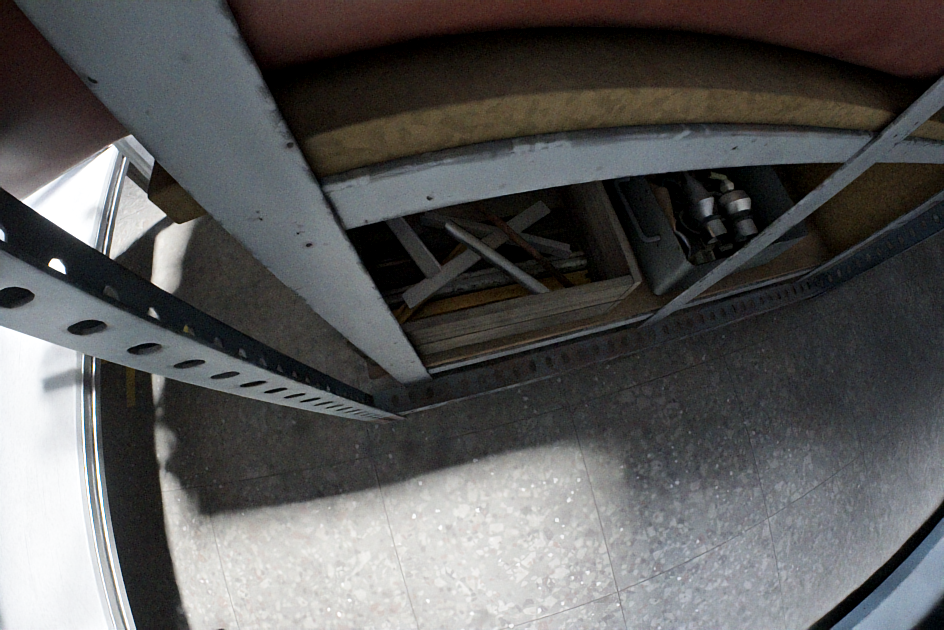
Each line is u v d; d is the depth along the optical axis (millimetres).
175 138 76
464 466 527
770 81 123
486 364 571
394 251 471
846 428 553
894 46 87
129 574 434
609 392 564
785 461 536
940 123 144
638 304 478
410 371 427
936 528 421
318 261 158
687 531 504
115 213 422
